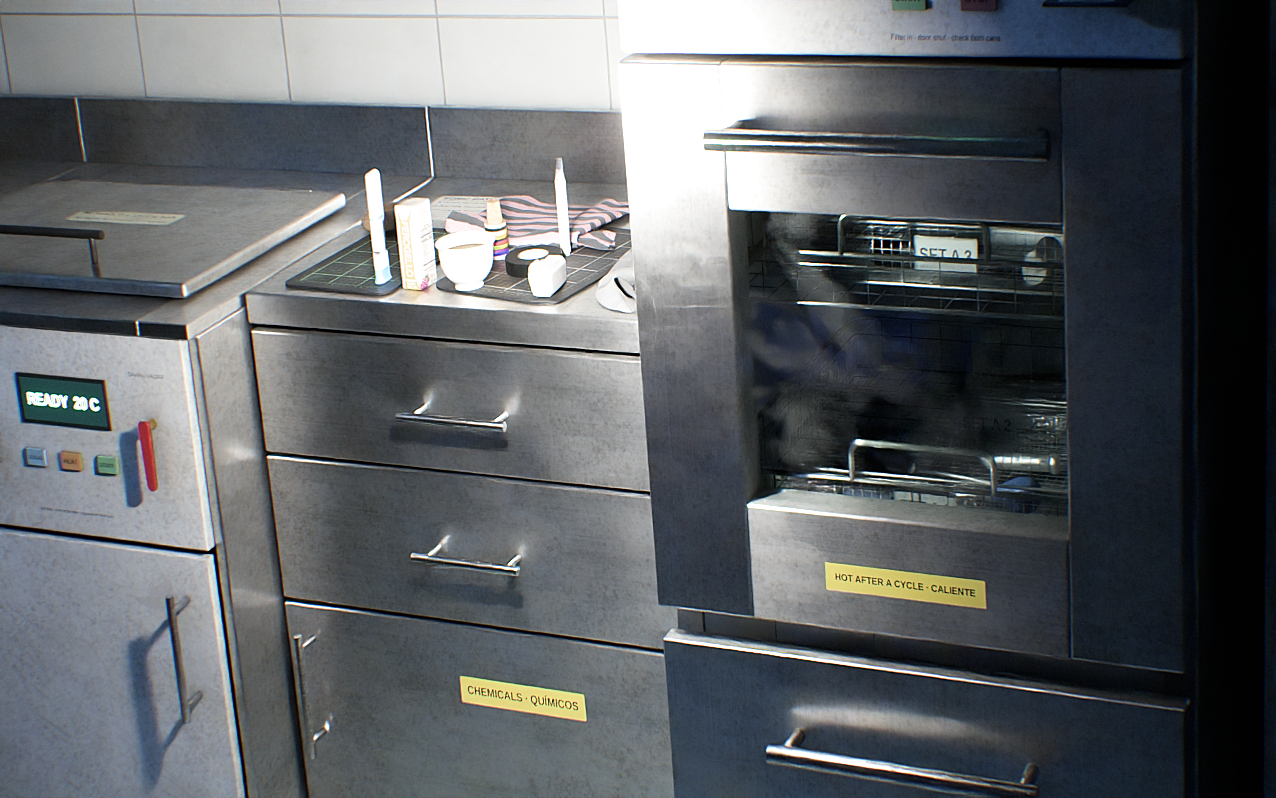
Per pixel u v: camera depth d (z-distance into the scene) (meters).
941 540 2.594
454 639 3.149
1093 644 2.548
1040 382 3.126
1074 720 2.593
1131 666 2.537
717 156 2.579
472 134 3.547
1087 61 2.391
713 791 2.841
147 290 3.138
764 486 2.848
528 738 3.142
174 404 3.082
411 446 3.086
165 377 3.075
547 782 3.149
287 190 3.519
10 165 3.936
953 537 2.587
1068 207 2.415
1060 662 2.640
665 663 2.817
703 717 2.815
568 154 3.482
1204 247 2.463
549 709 3.111
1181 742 2.542
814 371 3.148
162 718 3.258
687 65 2.563
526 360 2.964
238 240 3.279
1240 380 2.712
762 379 2.970
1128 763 2.578
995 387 3.103
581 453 2.969
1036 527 2.559
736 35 2.537
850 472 2.705
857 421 3.056
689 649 2.796
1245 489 2.787
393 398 3.076
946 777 2.622
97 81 3.862
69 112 3.886
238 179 3.703
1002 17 2.398
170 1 3.748
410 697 3.213
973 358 3.201
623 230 3.224
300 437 3.166
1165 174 2.359
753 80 2.533
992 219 2.457
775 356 3.009
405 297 3.048
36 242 3.370
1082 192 2.404
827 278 2.729
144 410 3.109
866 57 2.502
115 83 3.847
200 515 3.119
